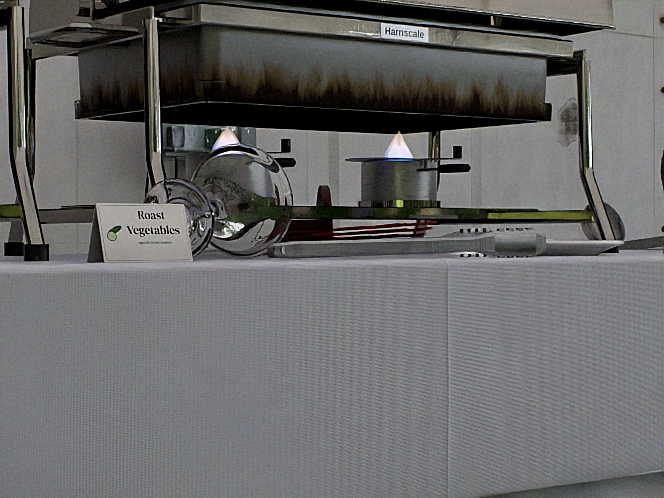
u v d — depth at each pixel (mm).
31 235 1415
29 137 1773
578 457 1573
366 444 1407
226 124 1911
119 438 1253
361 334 1403
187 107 1655
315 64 1658
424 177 1887
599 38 4164
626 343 1616
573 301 1568
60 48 1704
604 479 1619
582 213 1915
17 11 1447
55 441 1218
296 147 3566
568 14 1807
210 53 1582
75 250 3222
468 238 1521
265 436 1339
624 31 4229
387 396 1422
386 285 1420
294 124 1915
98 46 1635
